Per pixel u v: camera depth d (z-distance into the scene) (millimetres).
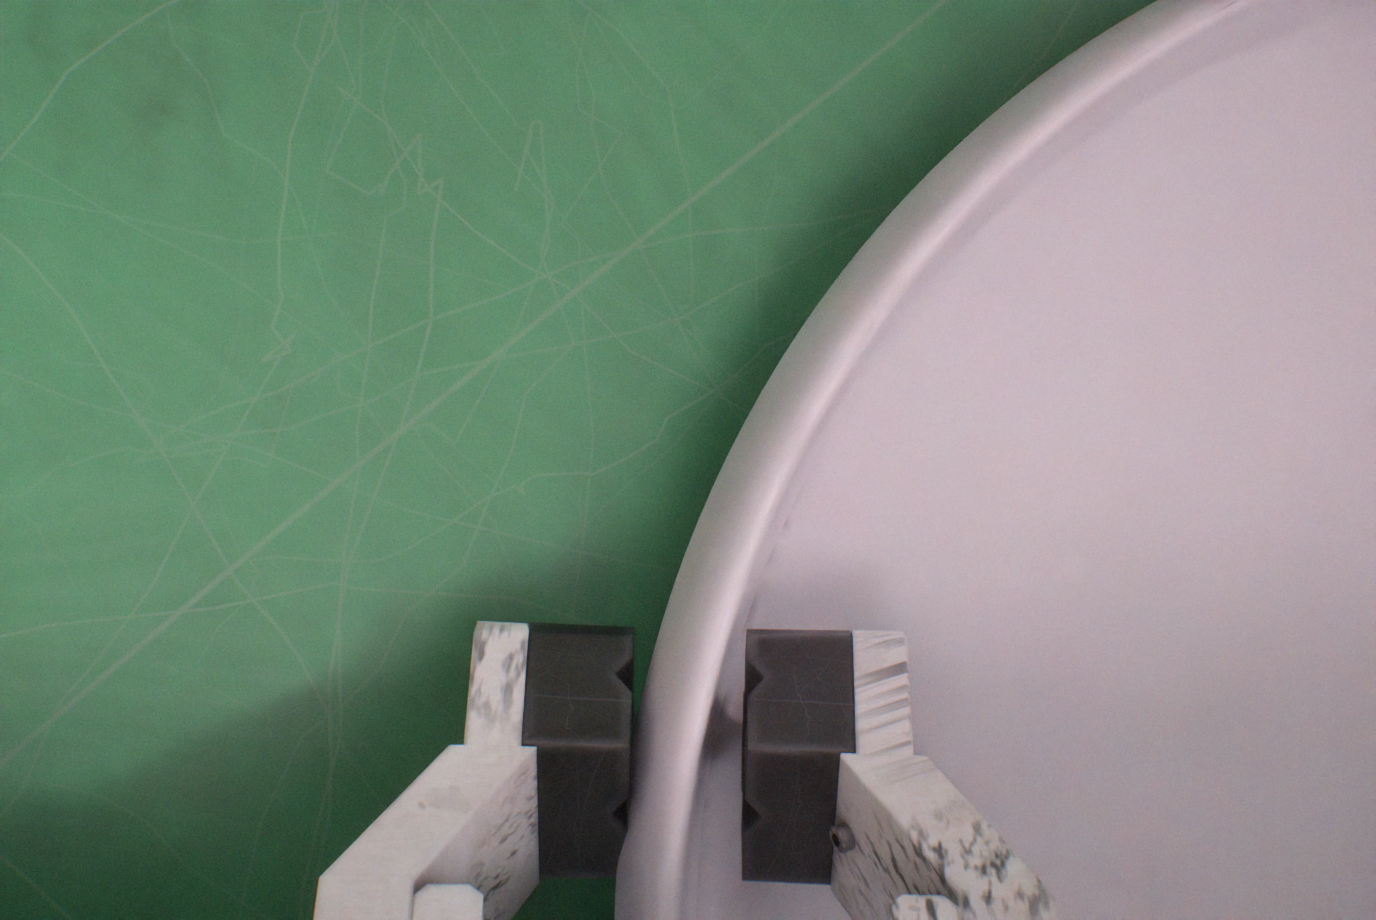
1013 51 317
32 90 299
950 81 316
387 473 304
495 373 307
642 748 284
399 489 305
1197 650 309
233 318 302
